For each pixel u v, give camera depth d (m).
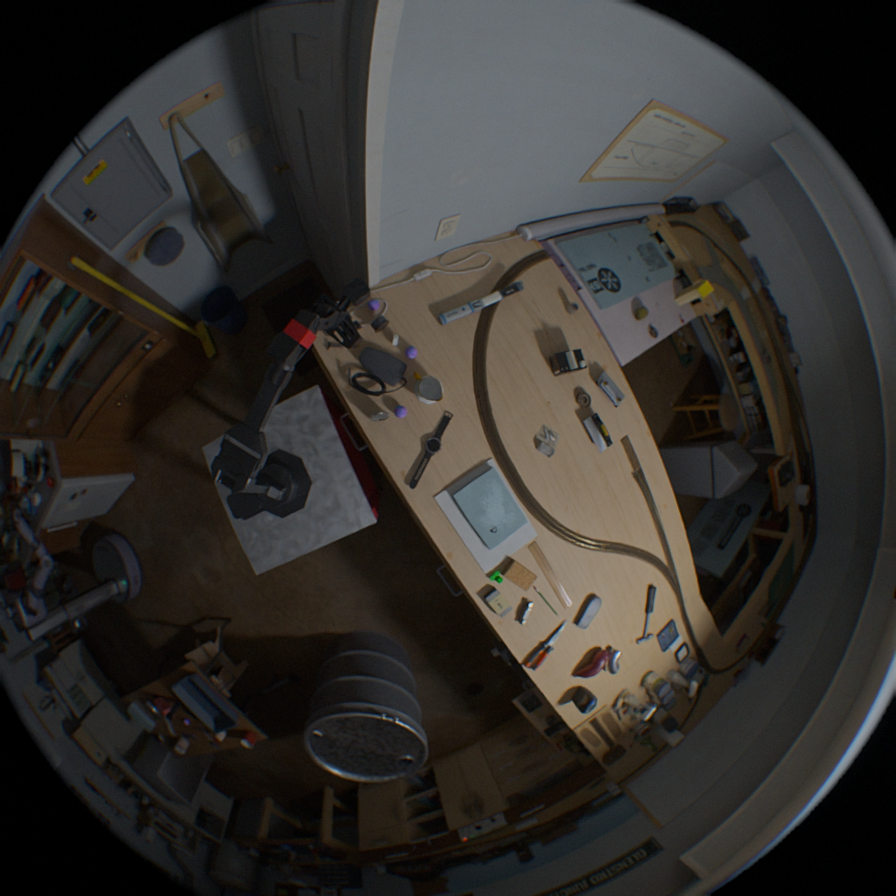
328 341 0.948
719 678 1.432
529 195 0.814
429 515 1.021
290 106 0.436
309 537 1.012
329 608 1.975
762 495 2.092
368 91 0.235
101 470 1.224
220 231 1.090
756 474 2.345
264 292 1.828
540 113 0.400
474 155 0.524
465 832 1.192
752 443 2.447
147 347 1.053
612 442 1.093
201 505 1.793
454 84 0.272
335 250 1.110
